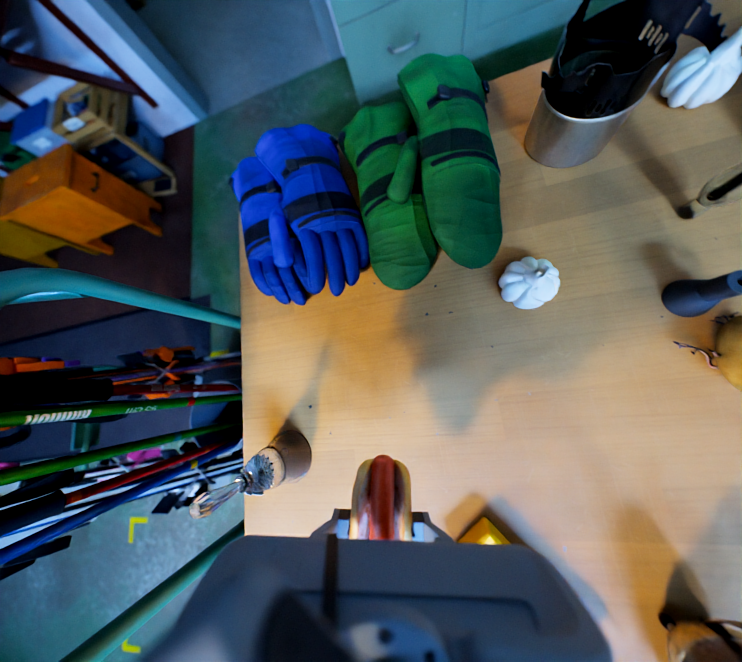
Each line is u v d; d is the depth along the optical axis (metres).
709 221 0.263
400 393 0.316
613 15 0.240
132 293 0.314
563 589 0.121
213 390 0.507
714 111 0.277
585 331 0.276
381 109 0.338
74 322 1.682
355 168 0.352
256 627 0.054
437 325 0.318
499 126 0.339
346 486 0.315
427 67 0.285
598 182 0.296
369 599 0.121
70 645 1.285
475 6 1.021
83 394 0.304
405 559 0.143
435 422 0.300
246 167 0.378
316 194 0.309
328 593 0.111
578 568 0.246
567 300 0.285
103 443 1.442
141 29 1.304
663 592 0.228
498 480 0.274
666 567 0.230
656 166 0.283
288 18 1.621
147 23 2.058
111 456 0.330
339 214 0.315
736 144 0.267
